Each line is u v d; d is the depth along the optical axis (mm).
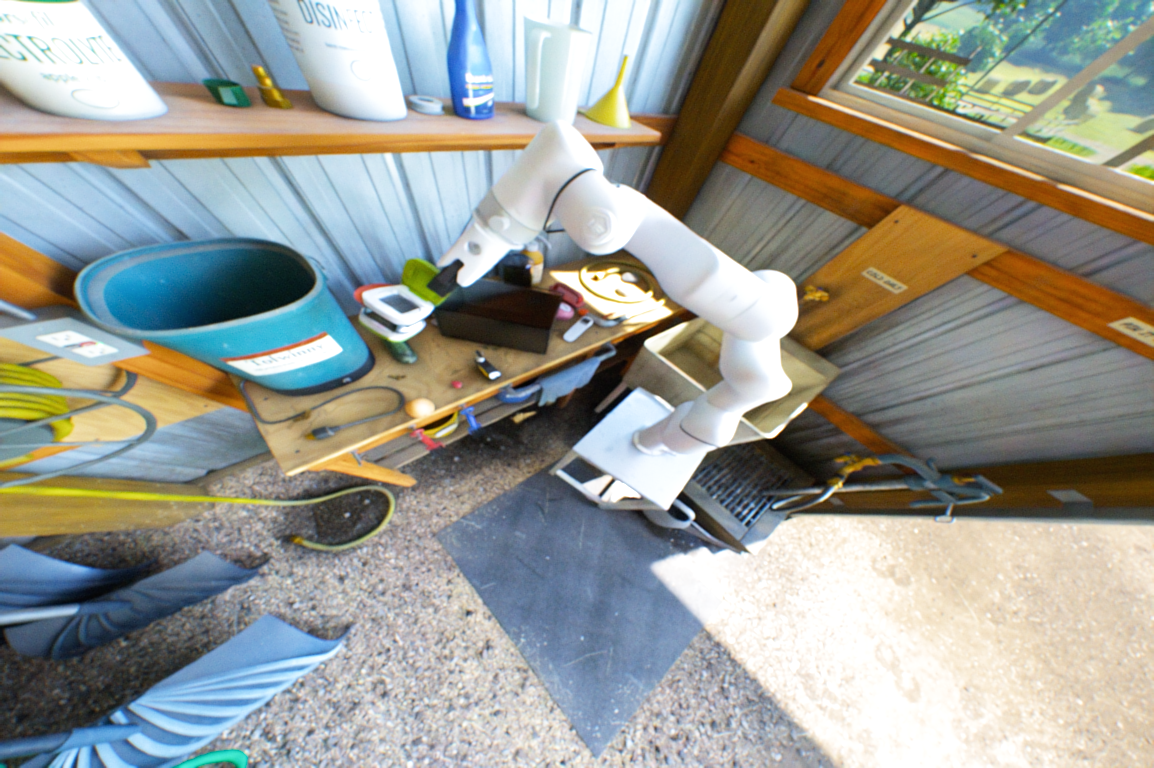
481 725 989
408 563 1208
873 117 767
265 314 475
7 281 415
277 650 843
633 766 995
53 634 813
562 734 1010
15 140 297
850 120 761
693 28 780
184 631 996
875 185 855
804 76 802
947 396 1026
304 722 929
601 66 738
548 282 1158
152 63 421
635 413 1018
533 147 285
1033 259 723
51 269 479
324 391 732
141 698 729
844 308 1038
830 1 727
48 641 811
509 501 1410
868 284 953
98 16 377
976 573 1615
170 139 346
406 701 991
